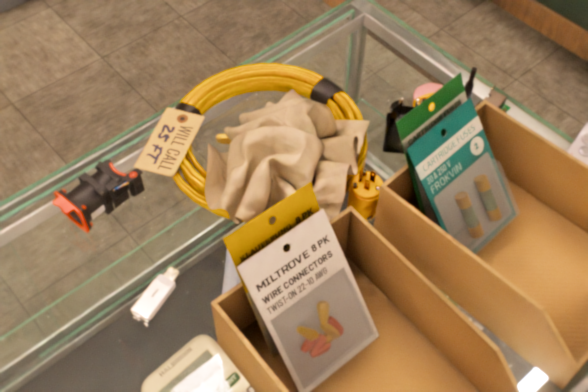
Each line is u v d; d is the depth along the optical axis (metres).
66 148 2.104
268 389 0.651
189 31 2.398
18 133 2.136
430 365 0.715
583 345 0.730
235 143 0.800
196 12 2.452
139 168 0.823
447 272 0.738
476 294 0.722
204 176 0.831
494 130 0.818
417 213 0.717
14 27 2.396
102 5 2.466
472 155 0.773
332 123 0.838
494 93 0.907
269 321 0.666
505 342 0.734
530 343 0.702
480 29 2.406
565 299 0.759
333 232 0.689
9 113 2.180
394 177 0.743
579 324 0.743
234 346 0.674
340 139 0.812
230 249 0.647
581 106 2.207
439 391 0.700
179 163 0.827
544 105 2.210
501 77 2.279
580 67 2.302
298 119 0.790
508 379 0.643
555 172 0.787
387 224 0.772
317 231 0.680
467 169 0.771
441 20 2.433
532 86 2.256
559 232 0.807
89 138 2.127
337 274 0.697
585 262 0.785
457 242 0.698
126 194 0.822
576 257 0.788
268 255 0.657
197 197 0.810
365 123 0.855
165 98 2.222
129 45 2.356
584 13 2.124
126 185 0.810
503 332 0.726
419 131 0.746
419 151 0.732
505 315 0.705
